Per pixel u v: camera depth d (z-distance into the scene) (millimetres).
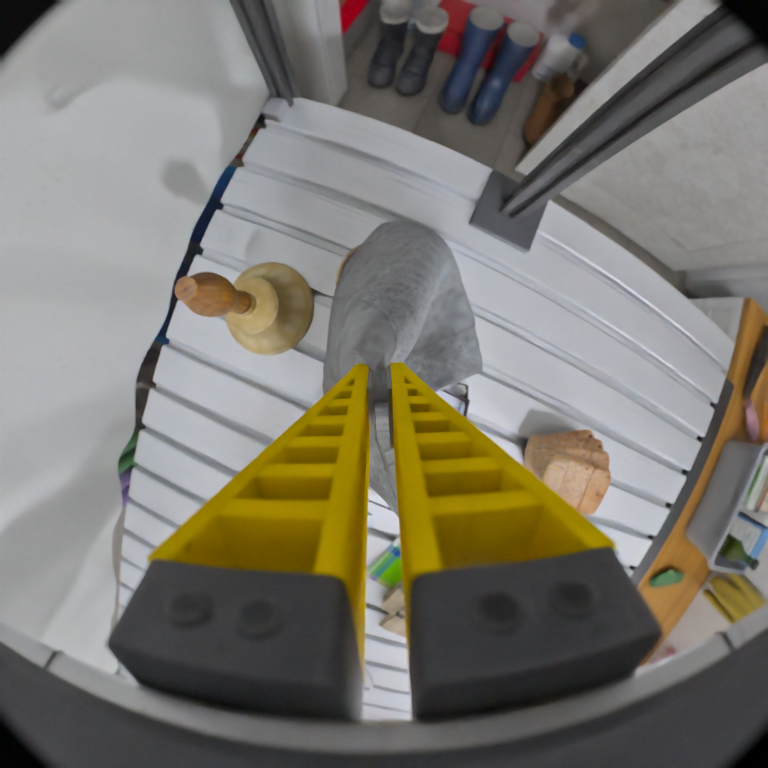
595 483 278
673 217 901
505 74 929
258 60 218
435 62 1079
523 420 350
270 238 317
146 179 209
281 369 335
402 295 163
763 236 656
